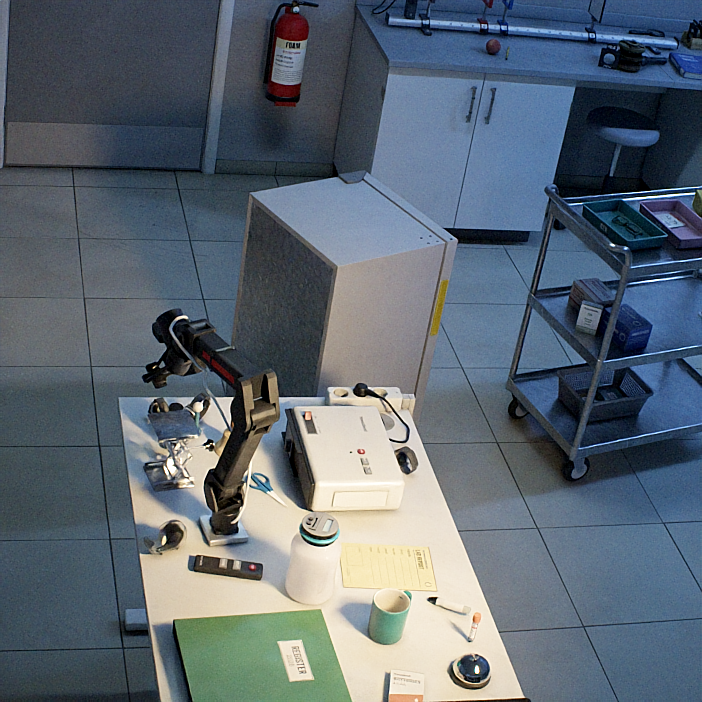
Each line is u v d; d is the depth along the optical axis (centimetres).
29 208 583.0
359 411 348.7
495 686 290.3
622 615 427.2
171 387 491.8
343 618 300.8
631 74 581.2
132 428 345.2
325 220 428.1
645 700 397.6
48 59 587.1
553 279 599.2
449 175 588.5
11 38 578.1
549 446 496.5
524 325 485.4
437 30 588.2
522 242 623.3
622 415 491.0
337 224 427.1
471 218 602.8
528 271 601.7
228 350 298.8
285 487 335.2
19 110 597.2
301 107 625.8
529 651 408.3
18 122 600.1
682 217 470.0
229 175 634.9
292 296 429.0
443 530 330.7
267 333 445.7
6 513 423.5
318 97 624.8
